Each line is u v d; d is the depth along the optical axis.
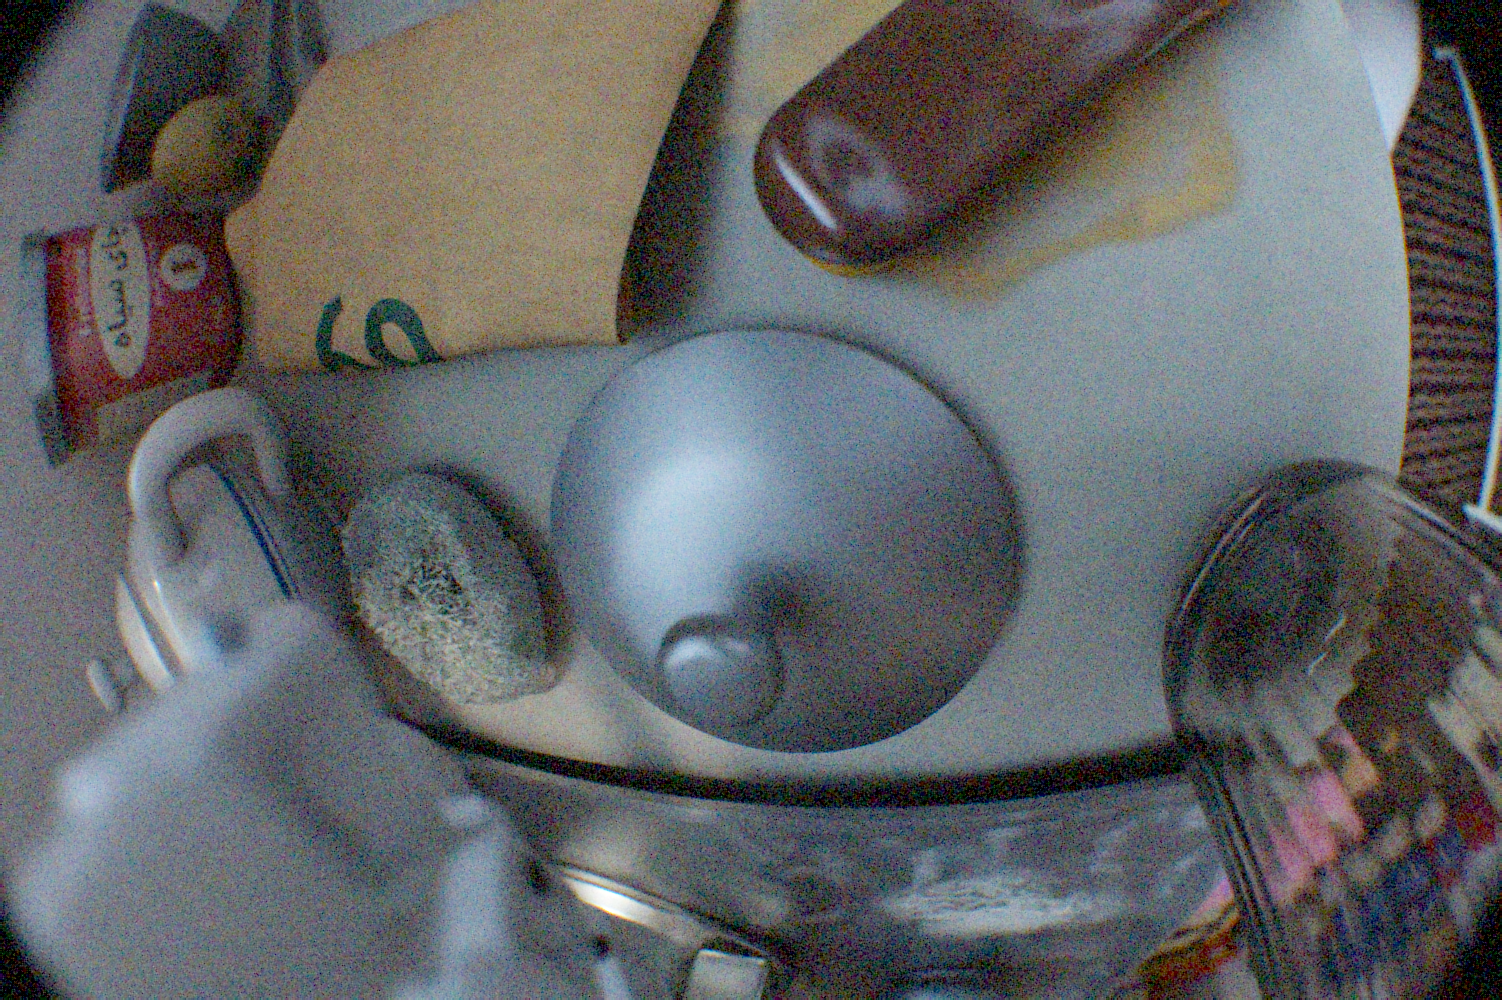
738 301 0.090
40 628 0.068
